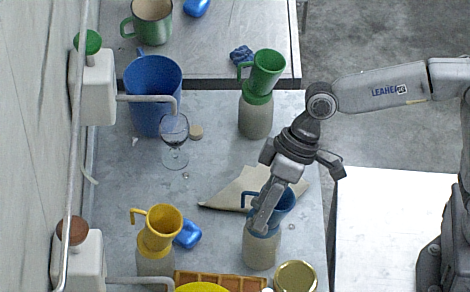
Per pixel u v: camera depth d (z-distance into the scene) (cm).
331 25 356.1
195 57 226.4
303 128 162.5
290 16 234.7
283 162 162.7
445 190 227.4
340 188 227.0
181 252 197.5
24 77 135.5
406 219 222.7
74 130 137.9
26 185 136.6
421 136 329.1
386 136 328.7
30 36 140.4
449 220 202.1
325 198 314.3
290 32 231.9
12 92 126.9
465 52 350.5
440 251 212.7
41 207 149.2
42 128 150.5
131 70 208.4
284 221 202.2
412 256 217.3
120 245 198.1
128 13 233.5
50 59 158.8
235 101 219.5
